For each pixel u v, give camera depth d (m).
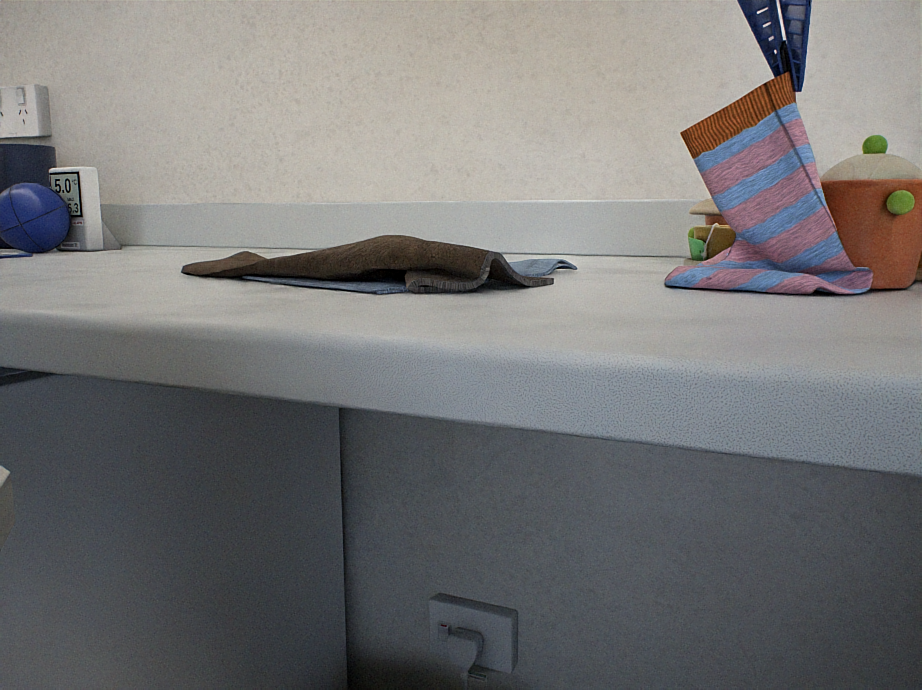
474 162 0.966
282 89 1.067
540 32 0.908
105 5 1.177
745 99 0.510
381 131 1.013
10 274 0.690
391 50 0.991
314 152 1.061
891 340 0.332
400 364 0.344
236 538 0.888
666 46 0.852
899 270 0.510
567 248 0.911
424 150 0.992
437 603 1.055
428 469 1.058
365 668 1.154
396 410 0.348
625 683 0.983
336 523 1.060
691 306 0.447
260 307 0.453
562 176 0.922
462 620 1.042
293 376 0.369
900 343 0.325
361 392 0.354
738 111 0.511
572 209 0.902
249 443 0.897
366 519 1.114
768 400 0.281
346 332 0.362
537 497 0.996
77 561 0.706
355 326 0.379
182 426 0.806
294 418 0.966
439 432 1.043
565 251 0.913
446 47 0.959
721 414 0.289
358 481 1.110
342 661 1.095
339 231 1.038
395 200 1.019
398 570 1.103
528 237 0.929
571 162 0.915
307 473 0.996
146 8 1.145
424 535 1.076
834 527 0.852
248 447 0.896
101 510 0.725
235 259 0.700
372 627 1.137
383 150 1.016
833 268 0.500
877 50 0.771
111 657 0.746
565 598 1.000
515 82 0.929
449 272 0.536
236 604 0.896
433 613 1.060
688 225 0.851
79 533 0.706
